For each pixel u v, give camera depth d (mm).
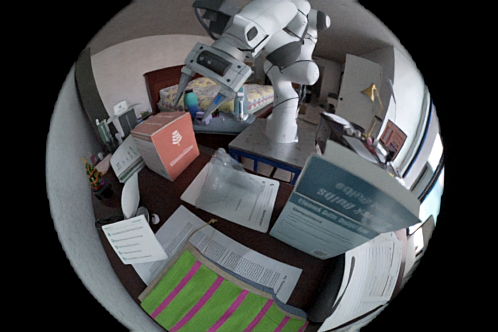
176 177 327
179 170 333
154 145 231
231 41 126
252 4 73
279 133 541
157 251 160
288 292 129
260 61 4698
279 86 427
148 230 158
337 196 76
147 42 1003
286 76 377
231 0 524
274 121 528
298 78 344
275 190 301
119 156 329
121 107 357
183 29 1258
